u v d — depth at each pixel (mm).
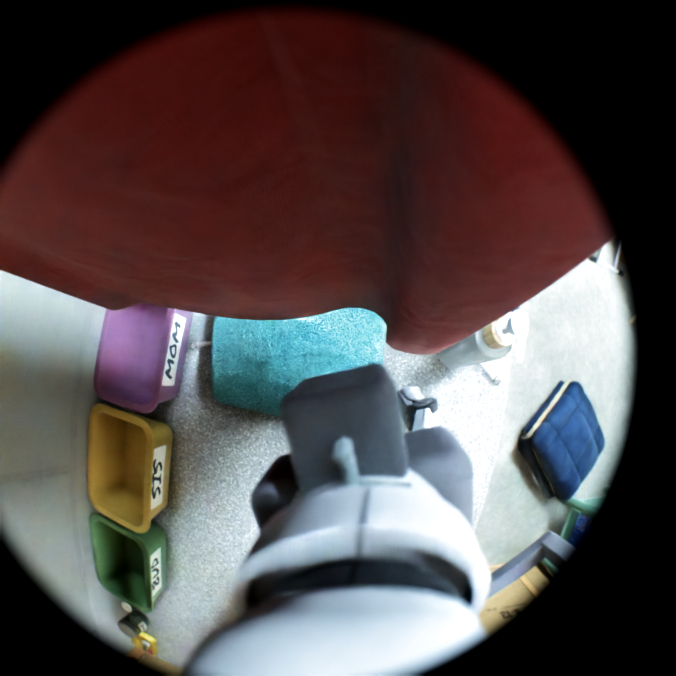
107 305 252
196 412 461
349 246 128
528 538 1003
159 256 106
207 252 106
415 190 53
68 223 74
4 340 244
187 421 463
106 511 384
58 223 74
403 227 72
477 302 81
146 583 356
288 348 386
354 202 93
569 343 1092
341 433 56
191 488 448
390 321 182
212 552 428
